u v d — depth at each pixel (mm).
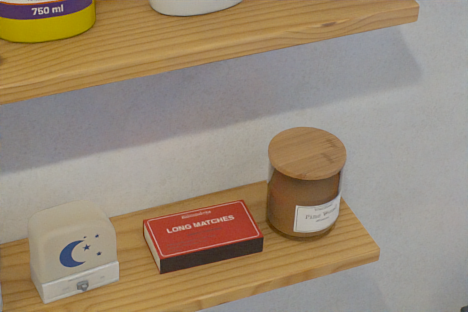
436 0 1229
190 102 1176
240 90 1194
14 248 1179
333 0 1016
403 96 1297
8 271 1153
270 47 976
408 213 1426
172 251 1154
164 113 1171
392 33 1232
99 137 1156
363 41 1222
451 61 1294
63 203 1189
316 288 1442
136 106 1151
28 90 903
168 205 1243
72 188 1182
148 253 1182
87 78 919
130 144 1178
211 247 1161
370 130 1309
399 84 1283
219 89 1181
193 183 1247
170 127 1185
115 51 937
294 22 984
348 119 1284
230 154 1243
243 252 1181
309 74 1219
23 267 1158
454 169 1411
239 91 1194
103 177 1190
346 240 1210
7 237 1186
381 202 1392
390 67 1261
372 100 1281
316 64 1215
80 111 1126
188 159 1222
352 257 1192
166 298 1132
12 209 1166
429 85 1303
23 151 1128
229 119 1212
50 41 944
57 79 908
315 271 1181
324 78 1231
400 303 1533
